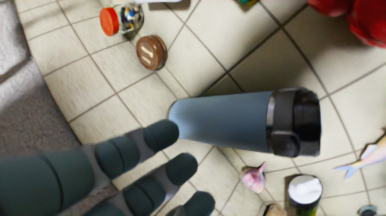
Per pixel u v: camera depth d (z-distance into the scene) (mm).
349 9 88
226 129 200
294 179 252
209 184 320
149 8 284
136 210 90
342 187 205
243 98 198
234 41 222
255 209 348
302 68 180
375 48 107
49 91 235
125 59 344
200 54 271
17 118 194
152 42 288
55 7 296
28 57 237
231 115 196
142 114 313
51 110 235
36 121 213
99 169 82
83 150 79
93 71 294
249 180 294
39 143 204
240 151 331
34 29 250
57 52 266
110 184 242
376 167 149
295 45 172
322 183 232
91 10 348
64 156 61
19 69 220
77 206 199
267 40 192
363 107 143
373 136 143
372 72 120
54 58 259
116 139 101
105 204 78
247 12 188
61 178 51
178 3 242
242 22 200
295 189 227
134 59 356
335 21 127
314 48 158
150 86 349
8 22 225
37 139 205
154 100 340
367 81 128
